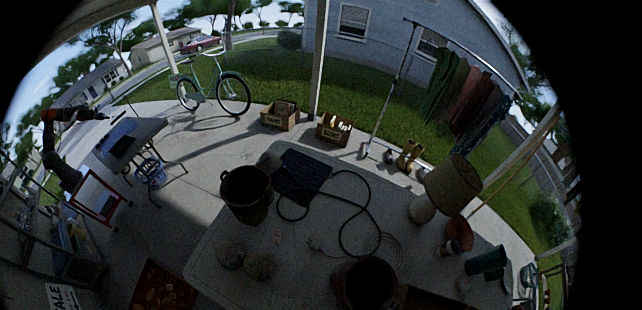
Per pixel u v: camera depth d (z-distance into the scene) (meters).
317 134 1.837
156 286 1.100
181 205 1.466
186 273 0.486
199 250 0.524
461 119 0.793
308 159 0.700
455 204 0.339
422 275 0.467
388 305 0.298
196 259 0.510
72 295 0.573
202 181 1.594
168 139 2.012
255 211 0.448
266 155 0.593
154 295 1.051
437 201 0.387
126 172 1.700
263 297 0.460
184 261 1.220
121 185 1.644
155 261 1.134
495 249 0.310
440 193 0.369
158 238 1.307
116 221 1.388
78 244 0.861
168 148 1.904
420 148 1.471
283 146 0.747
